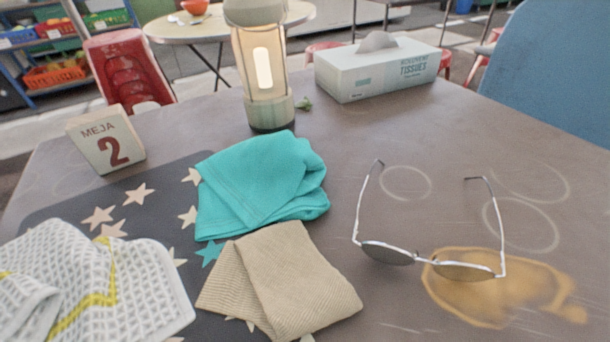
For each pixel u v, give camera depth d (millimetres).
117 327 197
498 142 360
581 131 539
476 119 407
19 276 207
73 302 199
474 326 190
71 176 353
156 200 307
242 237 262
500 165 324
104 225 281
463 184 303
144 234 270
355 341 189
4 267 234
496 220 262
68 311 198
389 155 350
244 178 303
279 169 278
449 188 299
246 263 223
